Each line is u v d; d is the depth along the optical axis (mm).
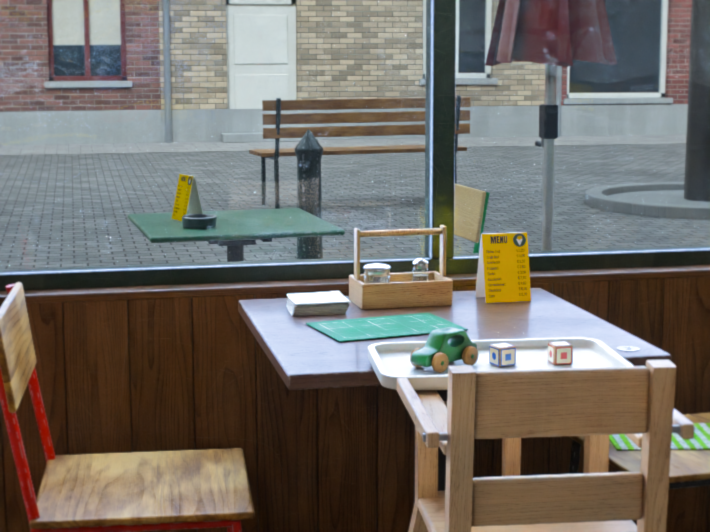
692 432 1858
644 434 1877
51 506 2438
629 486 1878
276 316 2755
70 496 2493
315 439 3079
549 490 1867
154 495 2499
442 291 2858
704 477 2623
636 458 2718
